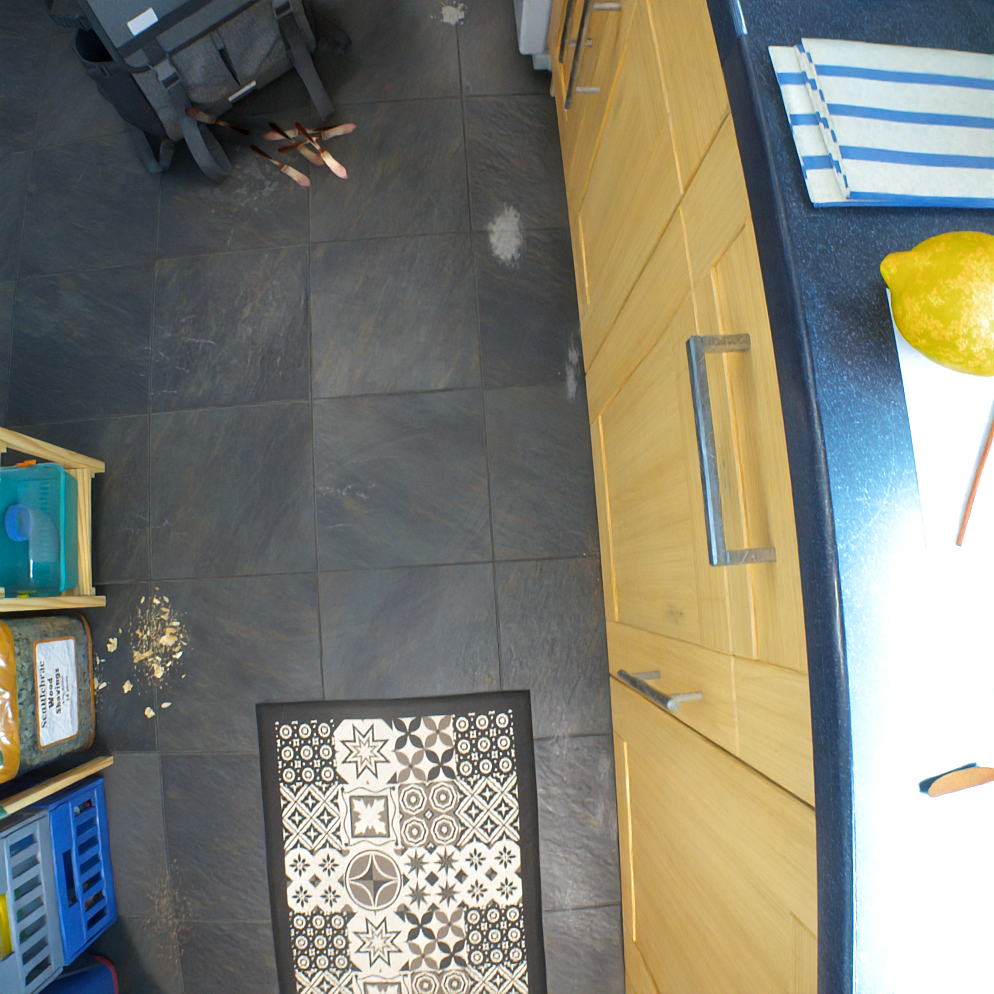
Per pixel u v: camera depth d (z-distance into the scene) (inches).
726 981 22.56
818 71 14.51
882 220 14.66
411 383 50.95
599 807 47.44
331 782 47.51
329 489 50.03
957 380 14.21
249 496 49.96
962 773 13.16
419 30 54.67
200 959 45.95
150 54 42.56
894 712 13.38
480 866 46.84
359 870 46.77
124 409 50.72
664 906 31.34
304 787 47.46
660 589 30.55
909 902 12.90
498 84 53.99
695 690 25.54
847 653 13.53
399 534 49.67
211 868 46.80
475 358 51.18
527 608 49.08
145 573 49.28
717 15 16.32
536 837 47.08
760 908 19.71
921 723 13.35
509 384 50.96
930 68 14.67
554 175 52.98
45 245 52.37
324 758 47.71
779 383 15.53
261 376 51.01
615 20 28.95
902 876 12.97
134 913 46.31
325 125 53.52
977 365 12.59
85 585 46.82
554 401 50.82
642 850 35.84
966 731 13.32
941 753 13.27
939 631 13.58
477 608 49.07
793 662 17.55
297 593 49.16
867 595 13.67
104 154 53.33
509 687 48.43
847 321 14.36
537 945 46.15
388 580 49.28
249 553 49.48
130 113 48.51
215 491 50.00
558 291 51.82
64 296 51.82
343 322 51.50
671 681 28.79
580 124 39.33
